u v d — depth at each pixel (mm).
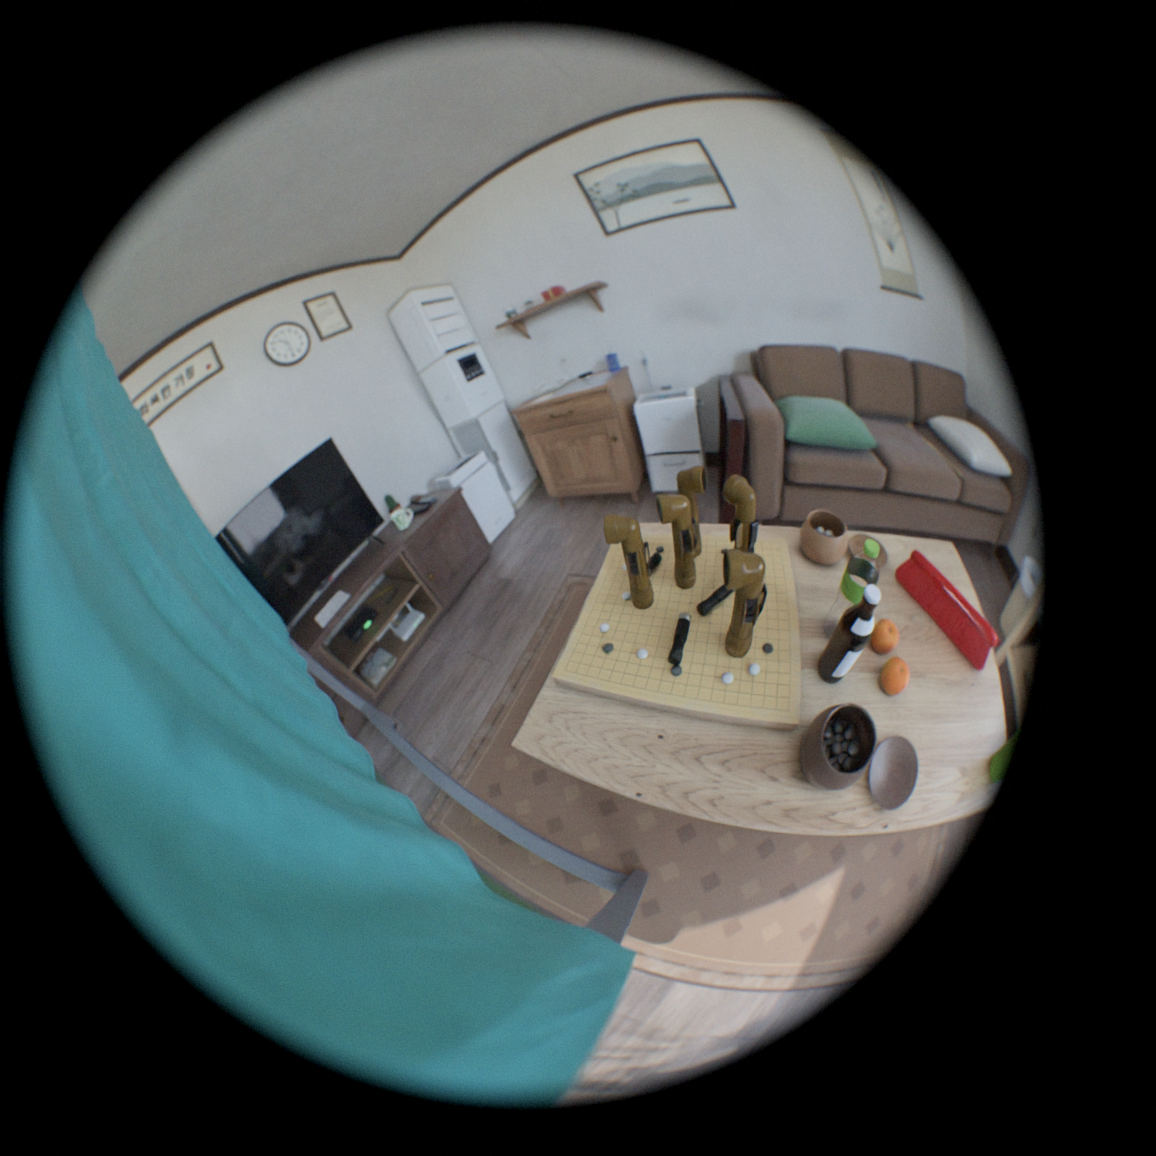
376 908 68
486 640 1385
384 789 218
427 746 1053
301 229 568
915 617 217
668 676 443
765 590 317
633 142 403
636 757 393
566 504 2021
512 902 144
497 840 684
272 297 878
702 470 492
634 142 401
